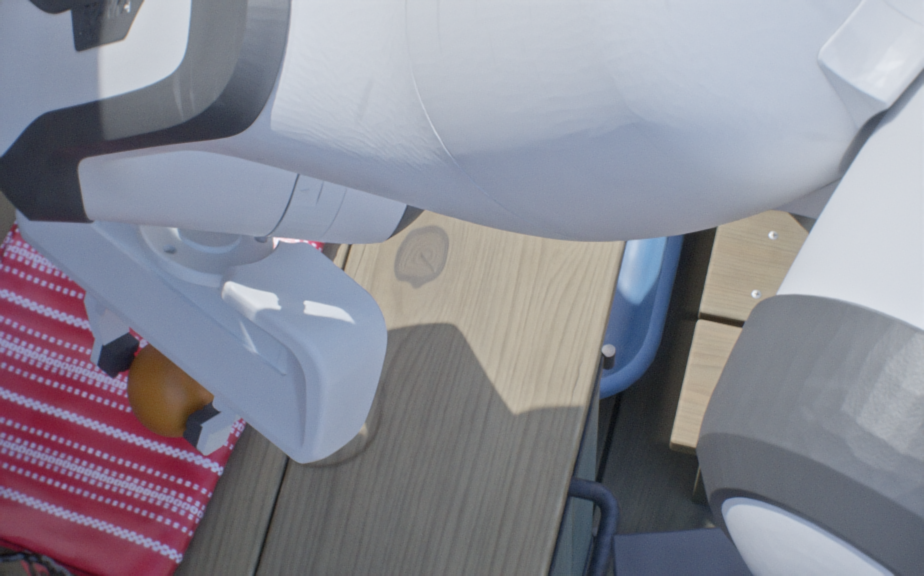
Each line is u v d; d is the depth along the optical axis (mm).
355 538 998
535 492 1003
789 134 405
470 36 447
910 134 383
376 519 1001
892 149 385
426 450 1014
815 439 353
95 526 987
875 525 347
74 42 620
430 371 1030
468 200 502
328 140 523
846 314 361
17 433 1016
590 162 435
